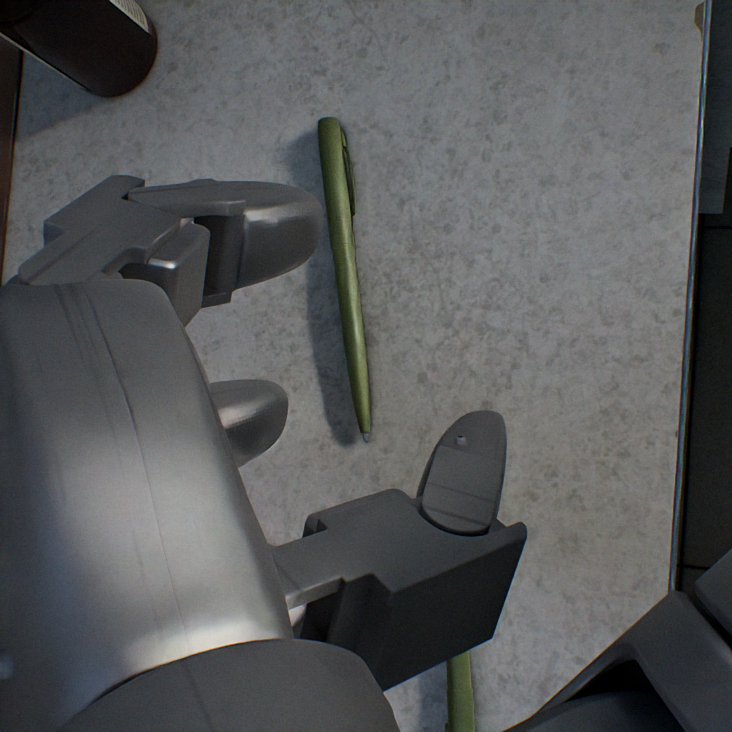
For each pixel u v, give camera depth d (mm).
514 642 370
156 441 146
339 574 166
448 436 218
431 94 403
